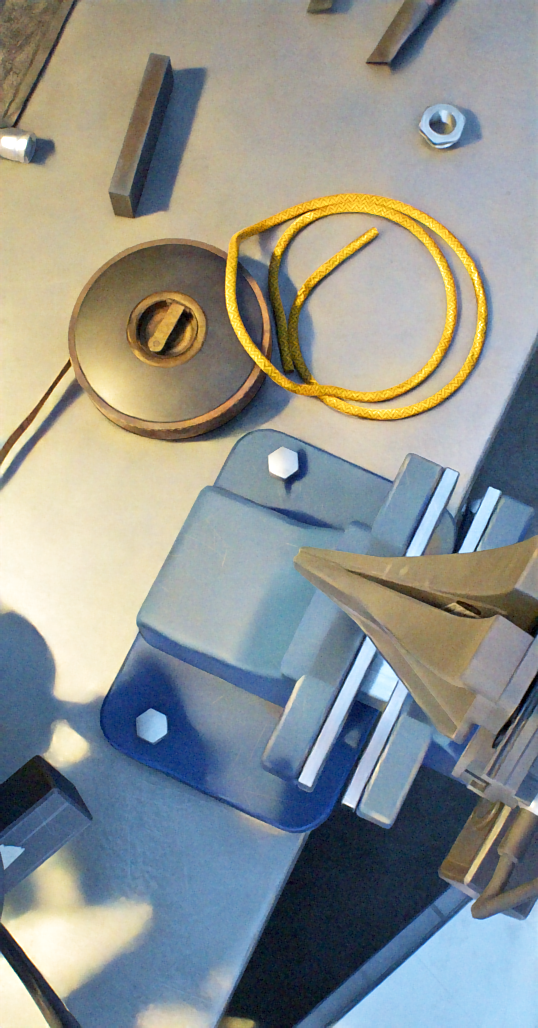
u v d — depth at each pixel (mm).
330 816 1671
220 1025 1620
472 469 879
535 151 927
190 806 836
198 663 819
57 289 914
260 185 927
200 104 941
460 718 509
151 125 911
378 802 710
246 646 777
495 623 440
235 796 823
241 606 787
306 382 890
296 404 891
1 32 954
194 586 792
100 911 824
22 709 852
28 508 880
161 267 879
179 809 836
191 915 822
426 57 945
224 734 831
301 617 757
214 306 870
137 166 900
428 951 854
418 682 534
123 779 841
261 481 866
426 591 493
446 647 466
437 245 909
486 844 540
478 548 739
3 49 951
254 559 793
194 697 837
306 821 818
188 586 793
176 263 879
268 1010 1622
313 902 1649
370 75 943
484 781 508
